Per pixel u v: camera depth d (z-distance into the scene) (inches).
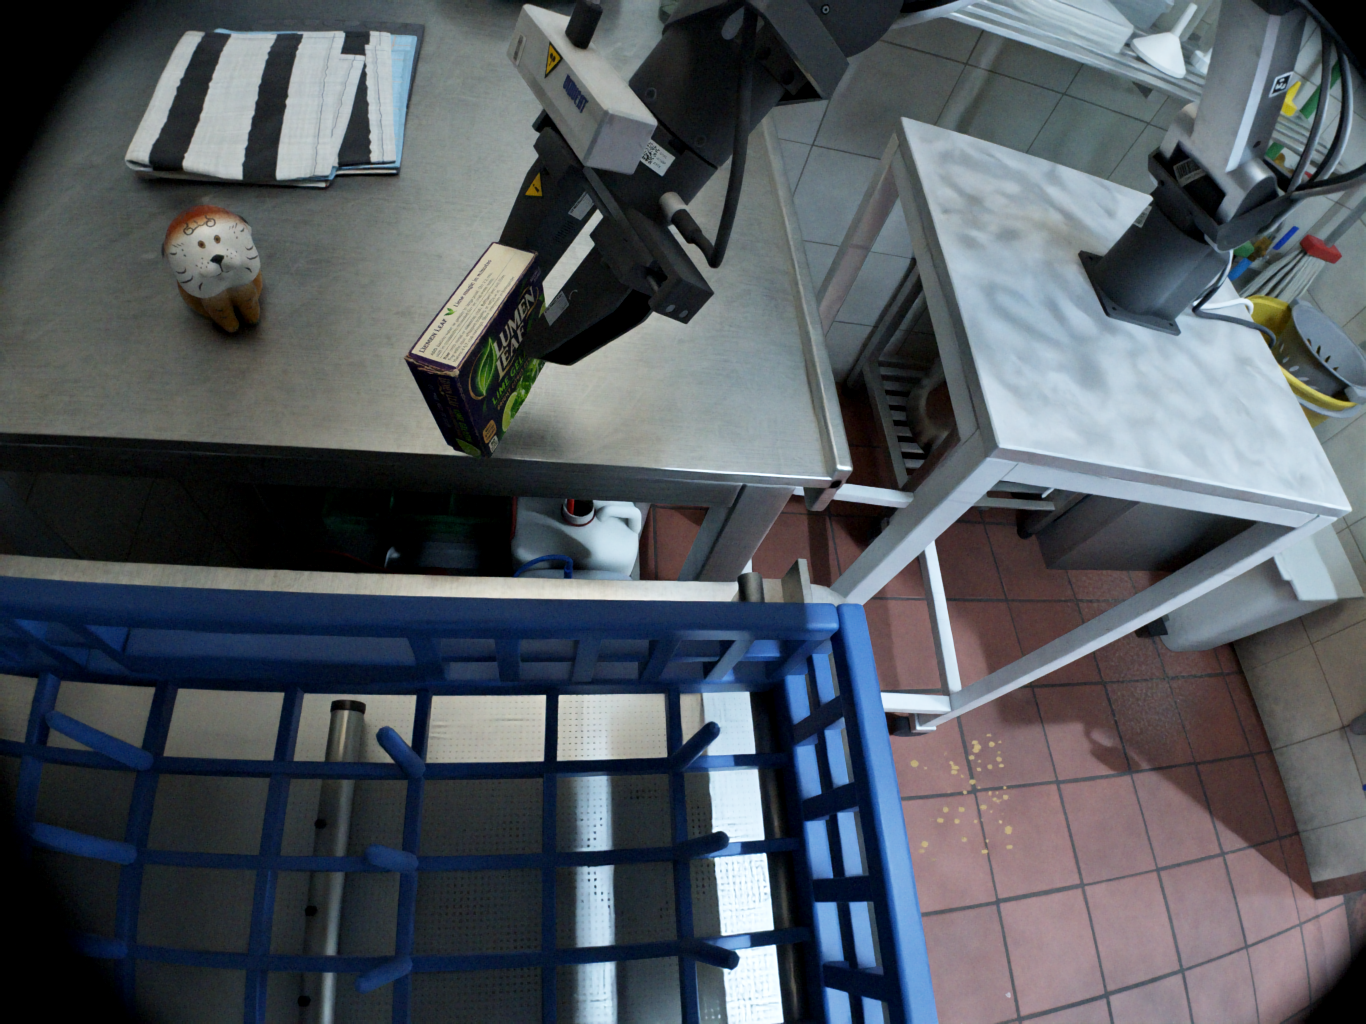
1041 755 52.59
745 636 11.10
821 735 12.00
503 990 14.25
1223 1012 44.63
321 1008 12.12
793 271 21.27
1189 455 20.43
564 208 13.65
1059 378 20.63
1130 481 20.14
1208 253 21.34
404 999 9.77
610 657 11.75
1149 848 50.53
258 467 15.24
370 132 20.23
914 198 25.35
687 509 56.38
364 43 22.50
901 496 52.07
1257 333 25.90
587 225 20.63
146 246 16.44
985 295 21.89
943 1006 41.60
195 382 14.85
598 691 13.28
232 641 10.52
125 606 8.64
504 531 45.74
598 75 10.03
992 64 41.03
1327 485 21.85
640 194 12.05
